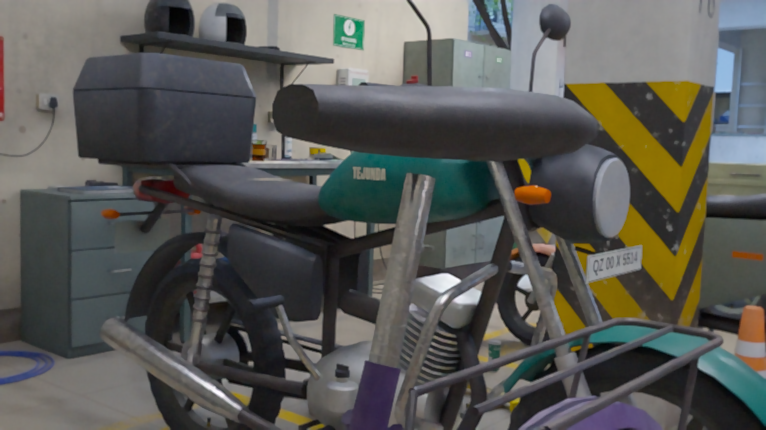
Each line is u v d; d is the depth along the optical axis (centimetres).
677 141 263.4
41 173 365.3
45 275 345.3
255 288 200.1
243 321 217.7
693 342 142.8
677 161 263.7
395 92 49.2
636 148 272.5
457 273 563.6
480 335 172.2
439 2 586.1
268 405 214.6
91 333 341.1
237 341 236.4
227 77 236.0
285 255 193.7
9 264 357.4
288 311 194.2
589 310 164.5
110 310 347.2
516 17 685.7
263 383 204.2
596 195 146.7
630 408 85.1
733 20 874.7
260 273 198.0
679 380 142.6
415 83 152.0
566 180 149.0
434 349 173.0
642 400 275.1
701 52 268.5
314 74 493.9
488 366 77.2
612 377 151.3
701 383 140.7
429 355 173.3
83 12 374.5
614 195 152.4
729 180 439.0
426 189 55.4
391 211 172.9
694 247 279.1
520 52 684.7
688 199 270.5
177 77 221.7
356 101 46.9
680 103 262.2
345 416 55.9
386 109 48.0
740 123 1055.7
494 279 168.6
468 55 543.9
